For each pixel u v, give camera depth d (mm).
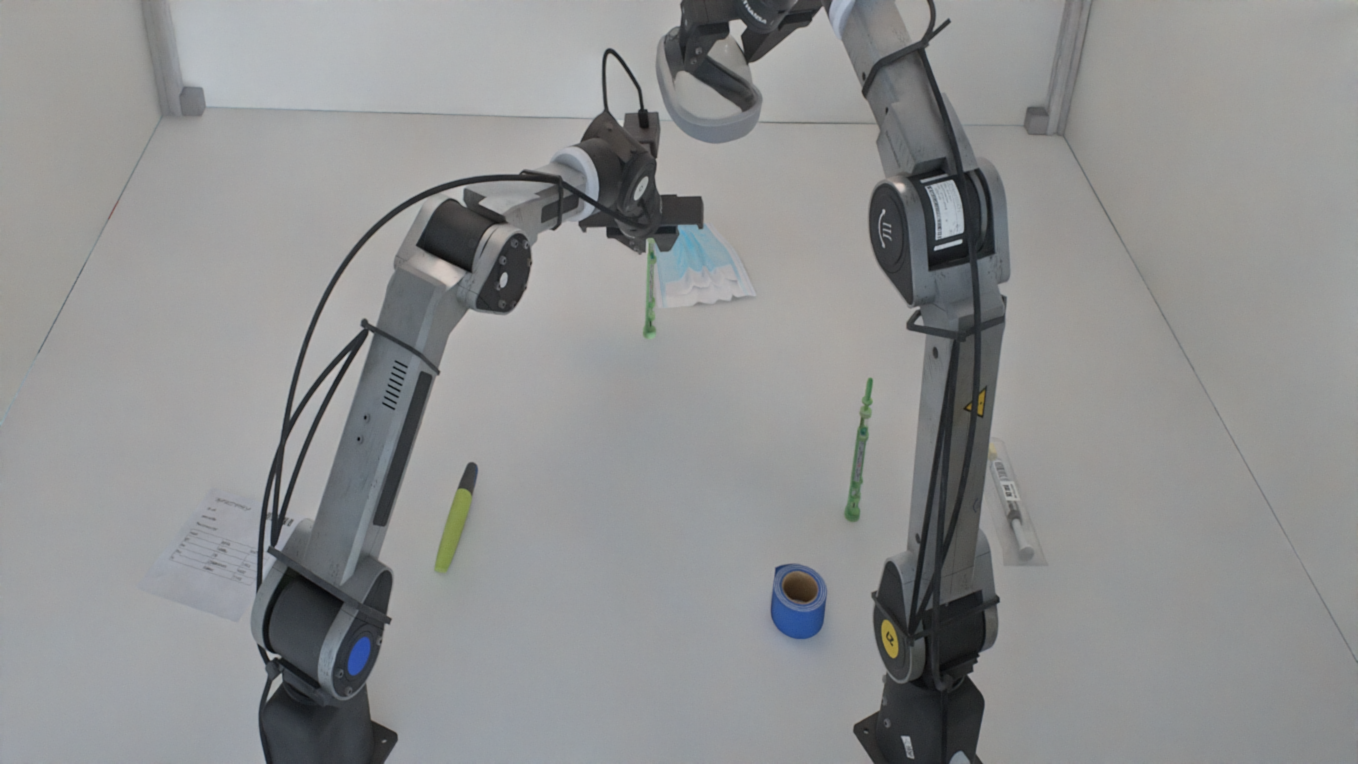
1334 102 1248
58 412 1372
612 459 1360
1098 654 1197
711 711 1124
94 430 1354
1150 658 1197
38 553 1224
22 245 1404
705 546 1272
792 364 1499
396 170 1777
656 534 1281
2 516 1257
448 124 1882
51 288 1478
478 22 1838
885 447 1397
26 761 1057
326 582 978
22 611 1171
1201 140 1515
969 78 1926
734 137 1227
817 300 1599
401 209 1015
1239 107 1428
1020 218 1767
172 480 1305
